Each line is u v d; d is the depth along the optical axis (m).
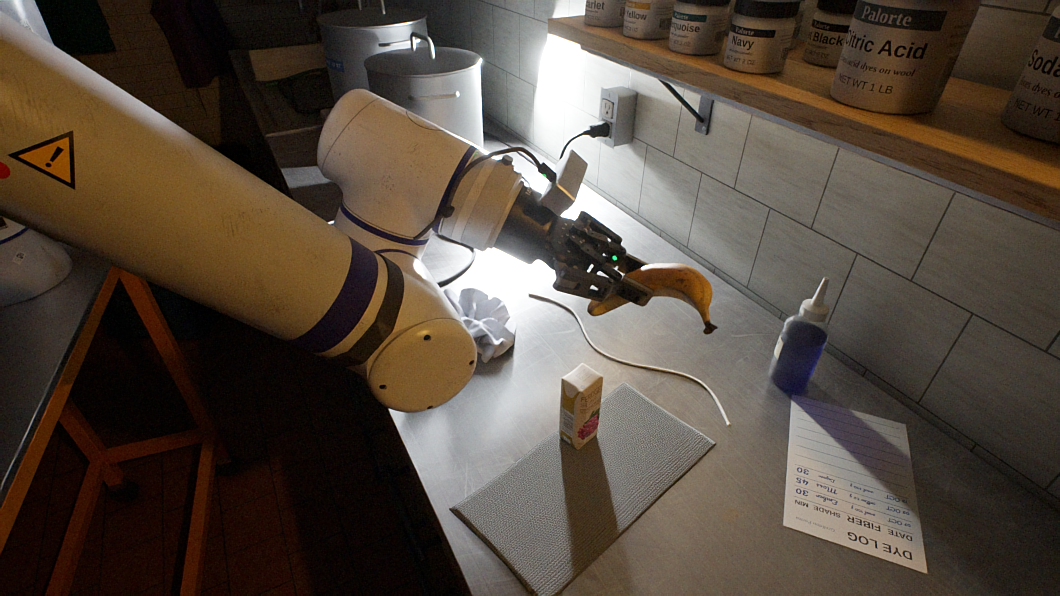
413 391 0.481
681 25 0.651
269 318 0.396
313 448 1.806
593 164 1.257
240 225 0.356
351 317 0.423
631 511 0.620
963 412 0.685
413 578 1.464
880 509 0.622
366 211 0.552
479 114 1.178
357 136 0.528
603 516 0.614
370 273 0.435
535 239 0.558
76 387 2.026
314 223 0.407
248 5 2.861
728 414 0.736
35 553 1.515
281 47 2.478
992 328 0.629
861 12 0.476
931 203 0.649
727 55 0.607
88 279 1.089
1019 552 0.581
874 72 0.477
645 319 0.899
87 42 2.573
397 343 0.450
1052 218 0.377
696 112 0.901
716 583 0.556
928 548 0.585
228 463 1.688
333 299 0.409
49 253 1.067
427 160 0.534
